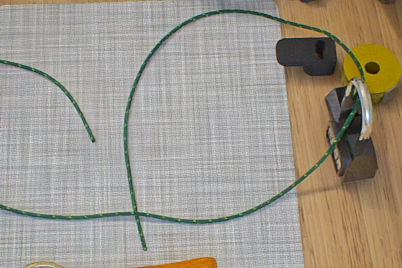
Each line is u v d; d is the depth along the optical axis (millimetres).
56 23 777
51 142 732
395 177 725
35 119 740
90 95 750
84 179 719
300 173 725
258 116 744
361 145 684
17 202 711
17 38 771
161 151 730
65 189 716
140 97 749
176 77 757
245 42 772
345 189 720
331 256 698
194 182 719
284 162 727
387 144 737
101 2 786
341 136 697
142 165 725
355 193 719
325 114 729
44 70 759
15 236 699
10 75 756
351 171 697
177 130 738
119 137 734
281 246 699
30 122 739
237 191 717
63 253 694
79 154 728
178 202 712
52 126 738
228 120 742
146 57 762
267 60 765
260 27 778
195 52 767
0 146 730
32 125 738
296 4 790
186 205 711
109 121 740
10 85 752
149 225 704
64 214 707
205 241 700
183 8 785
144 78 757
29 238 699
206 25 778
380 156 732
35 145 731
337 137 697
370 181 723
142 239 696
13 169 722
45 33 773
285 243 700
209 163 726
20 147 730
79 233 701
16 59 762
